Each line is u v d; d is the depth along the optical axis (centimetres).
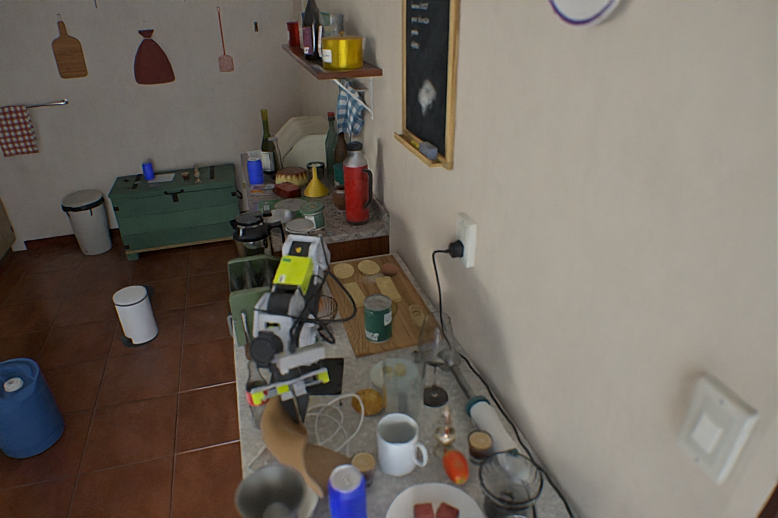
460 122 116.4
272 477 75.1
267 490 75.0
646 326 68.6
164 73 337.1
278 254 182.4
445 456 100.0
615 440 78.8
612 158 70.0
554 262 88.3
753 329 52.6
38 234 367.3
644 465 72.8
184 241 357.2
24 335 275.0
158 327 281.2
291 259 112.1
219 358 257.1
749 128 49.5
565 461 94.4
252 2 338.9
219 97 361.5
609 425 79.8
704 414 58.2
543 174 87.3
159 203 339.6
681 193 59.4
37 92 324.9
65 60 320.1
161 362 254.7
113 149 356.2
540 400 100.4
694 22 53.5
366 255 193.4
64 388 237.5
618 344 74.9
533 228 93.3
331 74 163.3
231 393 234.8
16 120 323.3
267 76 364.4
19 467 196.3
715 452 57.6
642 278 68.0
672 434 66.5
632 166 66.6
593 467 85.7
